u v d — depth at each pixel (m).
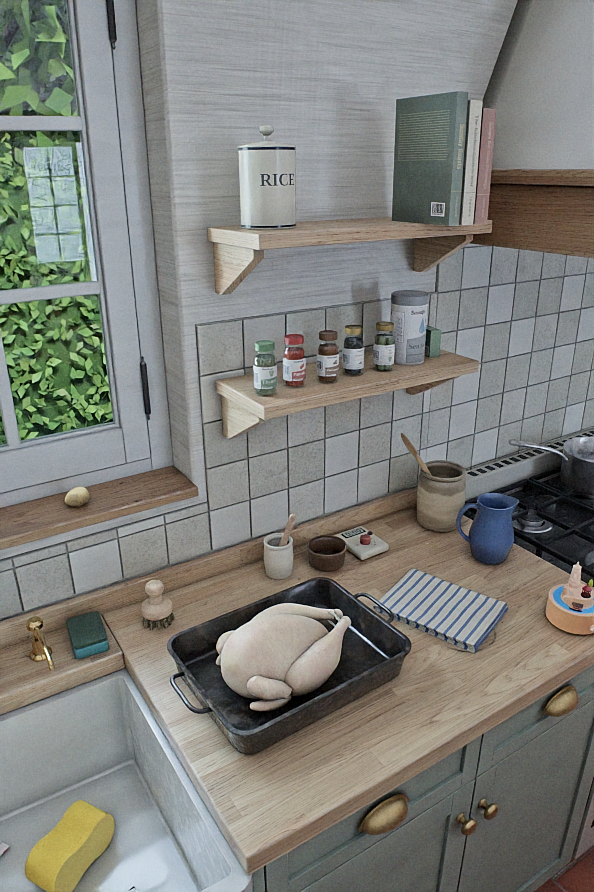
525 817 1.402
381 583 1.442
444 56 1.391
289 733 1.043
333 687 1.148
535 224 1.312
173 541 1.411
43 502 1.311
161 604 1.301
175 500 1.351
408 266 1.528
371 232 1.181
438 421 1.740
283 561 1.438
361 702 1.118
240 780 0.973
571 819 1.543
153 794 1.233
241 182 1.128
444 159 1.164
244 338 1.343
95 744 1.260
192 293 1.261
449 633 1.255
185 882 1.084
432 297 1.586
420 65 1.367
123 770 1.298
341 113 1.305
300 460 1.528
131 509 1.302
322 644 1.119
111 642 1.268
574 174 1.193
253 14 1.147
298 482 1.546
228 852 0.909
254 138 1.225
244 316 1.338
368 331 1.512
